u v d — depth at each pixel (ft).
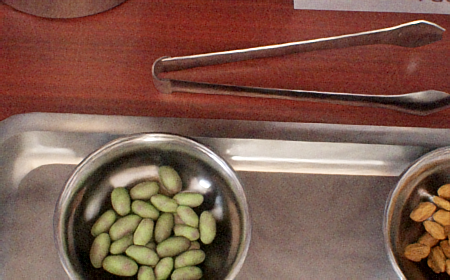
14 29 1.526
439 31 1.501
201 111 1.473
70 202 1.315
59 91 1.479
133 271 1.288
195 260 1.299
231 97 1.487
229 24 1.548
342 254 1.374
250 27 1.547
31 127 1.384
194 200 1.335
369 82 1.510
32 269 1.344
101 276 1.312
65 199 1.301
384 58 1.532
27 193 1.396
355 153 1.415
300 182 1.423
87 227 1.343
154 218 1.329
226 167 1.326
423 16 1.572
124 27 1.537
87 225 1.344
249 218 1.291
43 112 1.398
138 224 1.320
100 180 1.362
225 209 1.355
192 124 1.397
